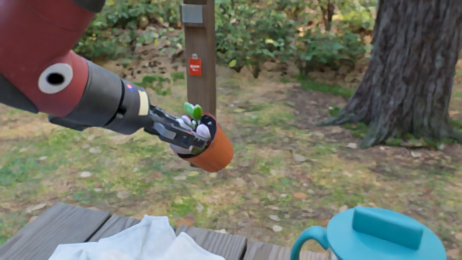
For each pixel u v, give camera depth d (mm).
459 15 2595
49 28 400
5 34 400
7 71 418
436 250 405
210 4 2152
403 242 406
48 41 410
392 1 2781
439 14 2586
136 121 553
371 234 422
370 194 2243
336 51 4159
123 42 5401
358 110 3140
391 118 2873
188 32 2192
